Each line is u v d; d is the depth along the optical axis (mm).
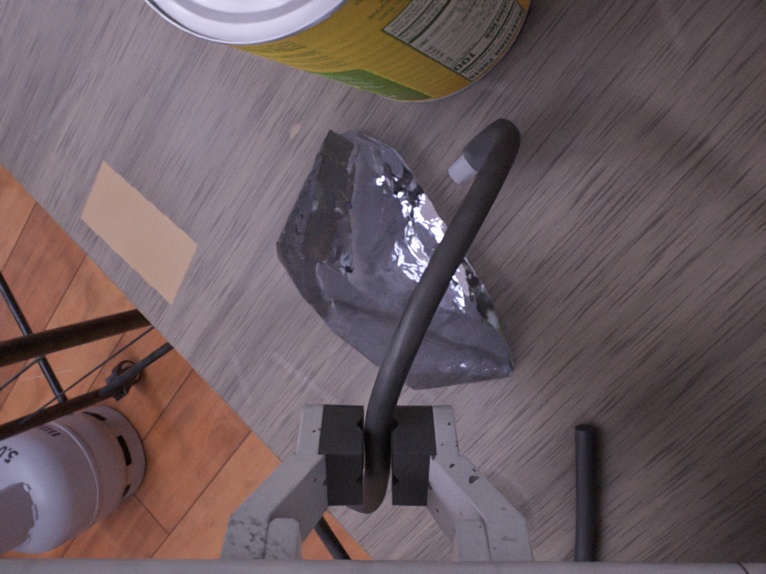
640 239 198
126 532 1573
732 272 189
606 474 212
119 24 265
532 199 209
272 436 264
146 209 273
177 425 1456
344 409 149
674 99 188
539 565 107
